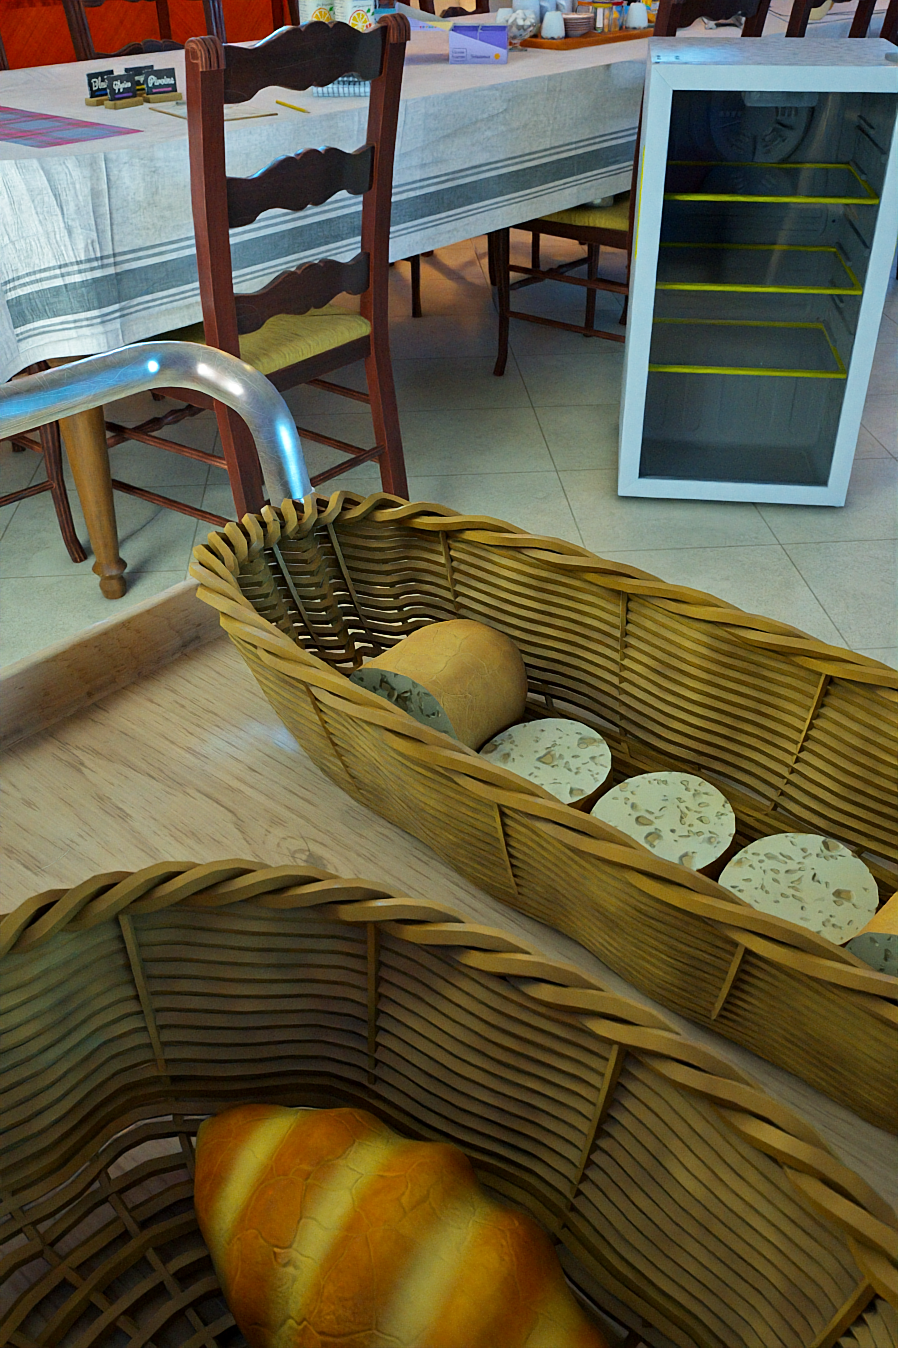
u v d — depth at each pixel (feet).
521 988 0.928
